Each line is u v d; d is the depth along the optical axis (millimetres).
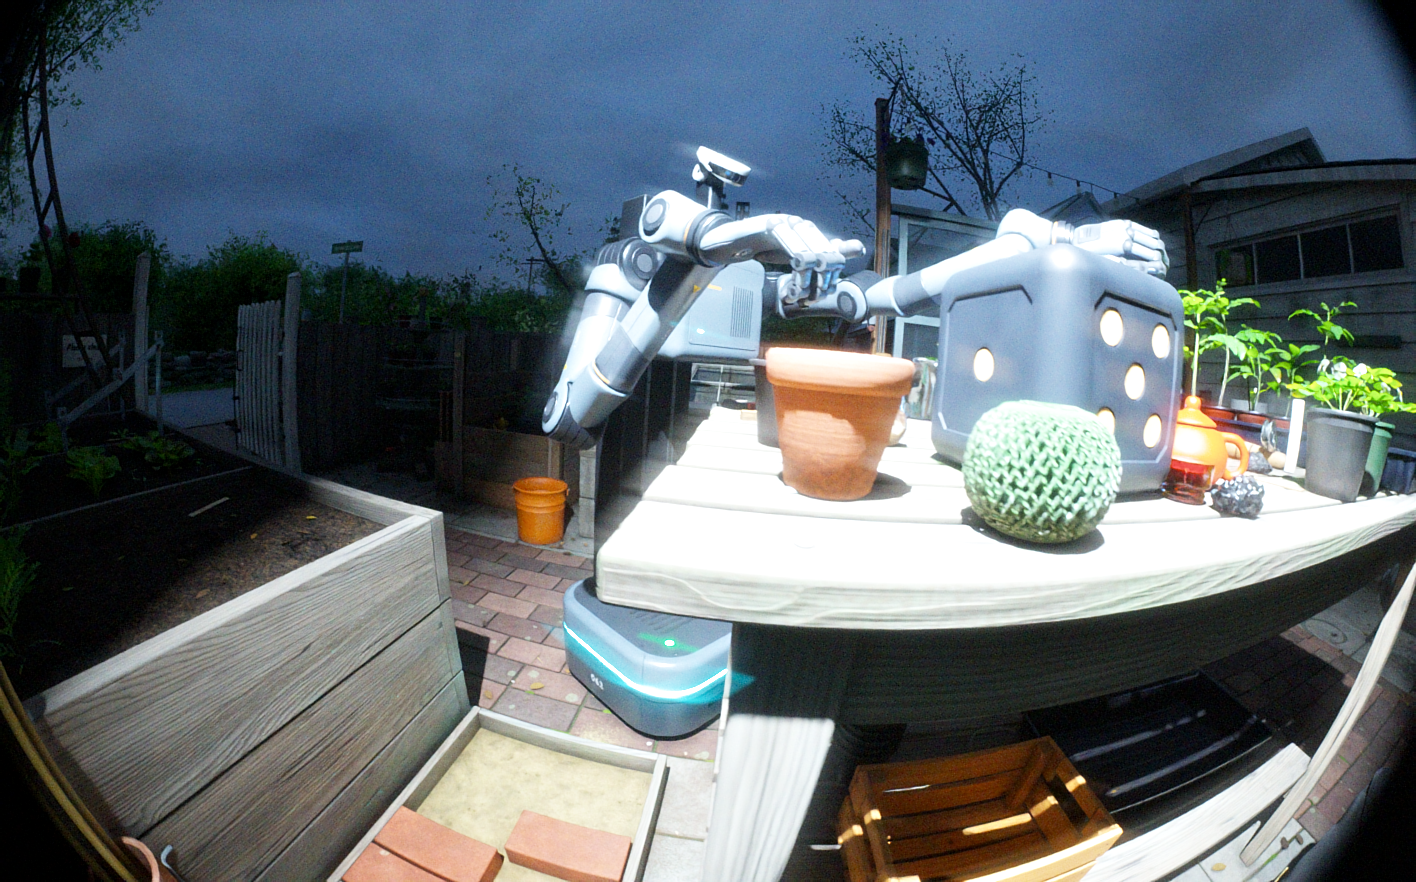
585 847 492
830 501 214
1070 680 152
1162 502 205
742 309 973
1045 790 366
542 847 474
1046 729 550
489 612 1297
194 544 423
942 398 315
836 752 530
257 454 2299
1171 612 142
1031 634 153
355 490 765
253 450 2144
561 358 2133
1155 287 192
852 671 162
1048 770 377
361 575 529
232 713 256
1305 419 1393
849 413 198
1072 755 468
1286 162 2117
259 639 328
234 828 182
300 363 2043
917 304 728
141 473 549
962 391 289
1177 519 175
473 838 489
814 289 403
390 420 2925
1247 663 688
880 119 1966
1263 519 146
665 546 149
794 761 155
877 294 791
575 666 1016
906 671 160
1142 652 146
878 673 161
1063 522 137
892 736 487
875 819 340
